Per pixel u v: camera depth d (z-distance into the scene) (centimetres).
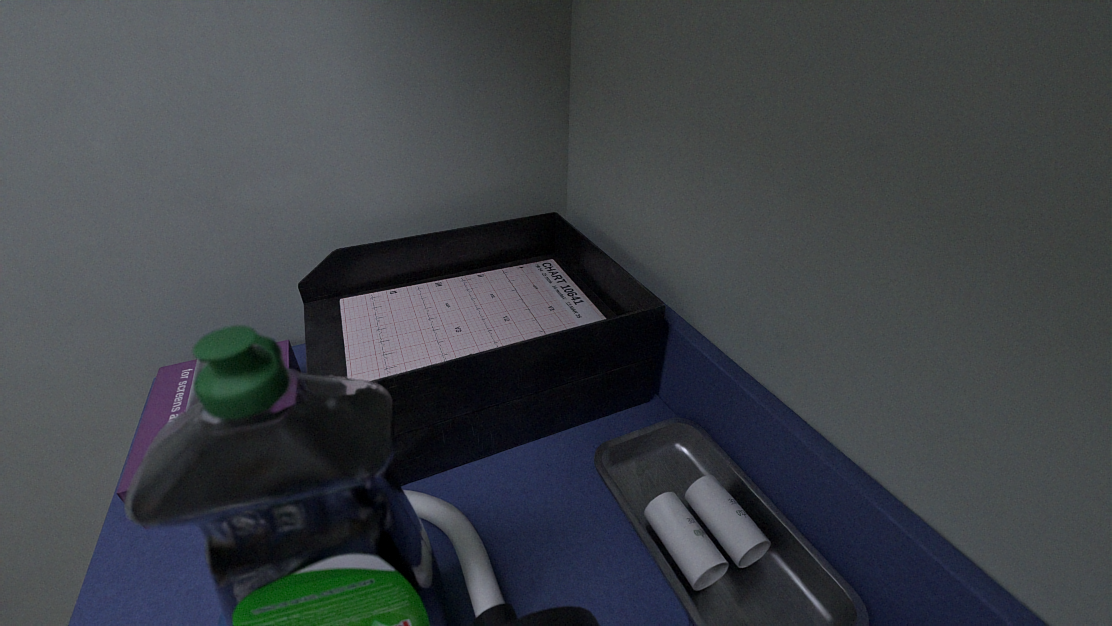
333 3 47.5
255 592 23.1
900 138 27.5
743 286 41.4
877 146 28.7
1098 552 23.7
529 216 64.3
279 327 62.3
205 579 37.7
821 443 36.3
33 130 43.6
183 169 49.5
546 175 66.5
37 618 70.3
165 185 49.6
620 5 48.2
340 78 50.9
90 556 68.5
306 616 25.3
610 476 42.1
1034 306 23.7
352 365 47.9
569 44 58.7
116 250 50.8
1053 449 24.3
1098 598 24.1
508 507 42.9
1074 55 20.6
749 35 35.1
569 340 43.7
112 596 36.7
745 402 41.4
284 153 52.4
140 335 56.1
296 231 57.1
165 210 50.7
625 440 45.4
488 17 53.6
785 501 39.7
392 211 60.4
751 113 36.5
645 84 47.3
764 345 40.7
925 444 30.1
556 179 67.5
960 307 26.6
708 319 46.6
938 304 27.6
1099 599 24.0
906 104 26.8
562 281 61.7
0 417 54.6
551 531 41.0
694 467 46.4
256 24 46.0
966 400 27.4
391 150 56.7
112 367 56.6
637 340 47.5
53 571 67.4
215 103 47.8
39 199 46.2
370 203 58.8
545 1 55.1
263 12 45.7
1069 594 25.1
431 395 40.4
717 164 40.9
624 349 47.5
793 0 31.5
